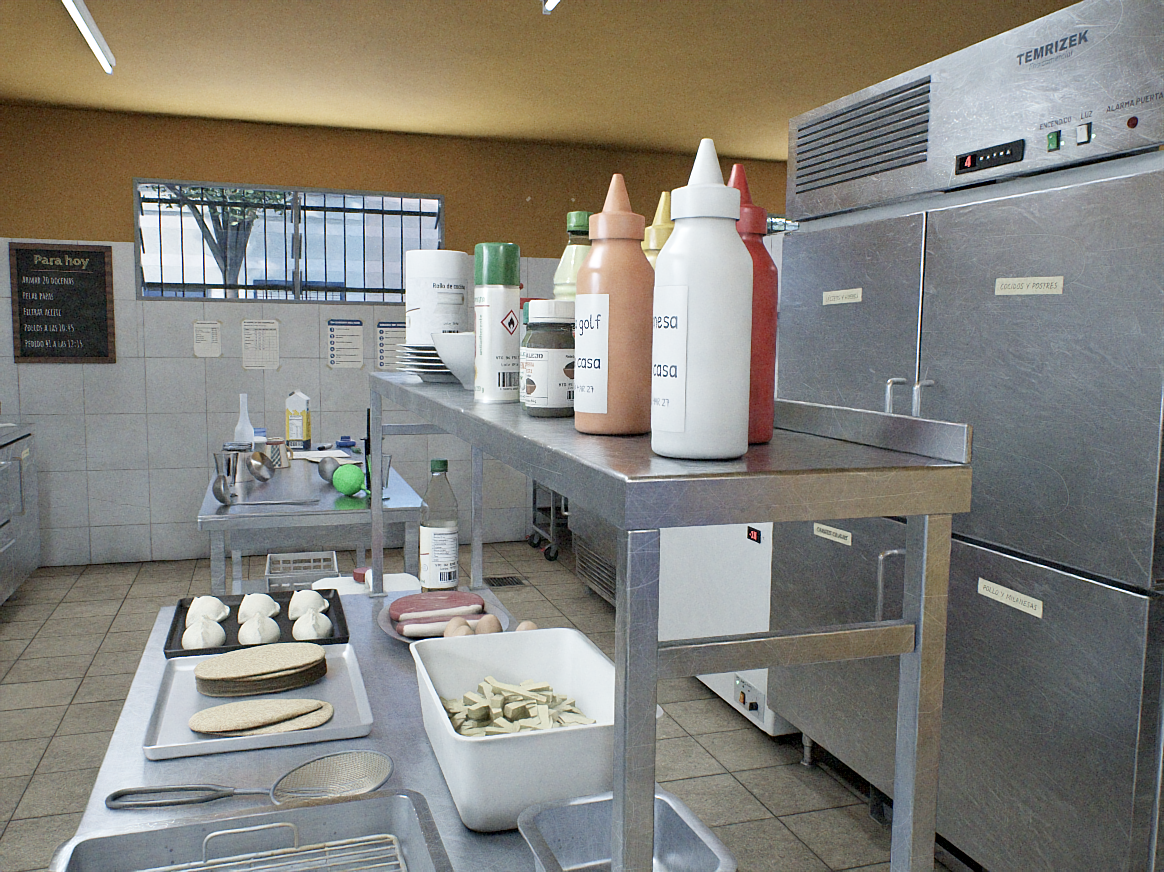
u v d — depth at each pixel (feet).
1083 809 6.330
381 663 4.907
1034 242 6.633
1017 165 6.817
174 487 19.085
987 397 7.095
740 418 1.998
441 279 5.661
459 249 20.333
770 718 10.668
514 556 19.959
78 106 17.607
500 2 11.775
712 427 1.968
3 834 8.780
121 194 18.281
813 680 9.452
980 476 7.182
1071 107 6.353
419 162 19.899
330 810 3.068
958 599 7.438
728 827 9.065
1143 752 5.950
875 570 8.449
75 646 13.970
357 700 4.376
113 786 3.552
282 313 19.367
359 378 19.962
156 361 18.750
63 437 18.389
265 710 4.090
